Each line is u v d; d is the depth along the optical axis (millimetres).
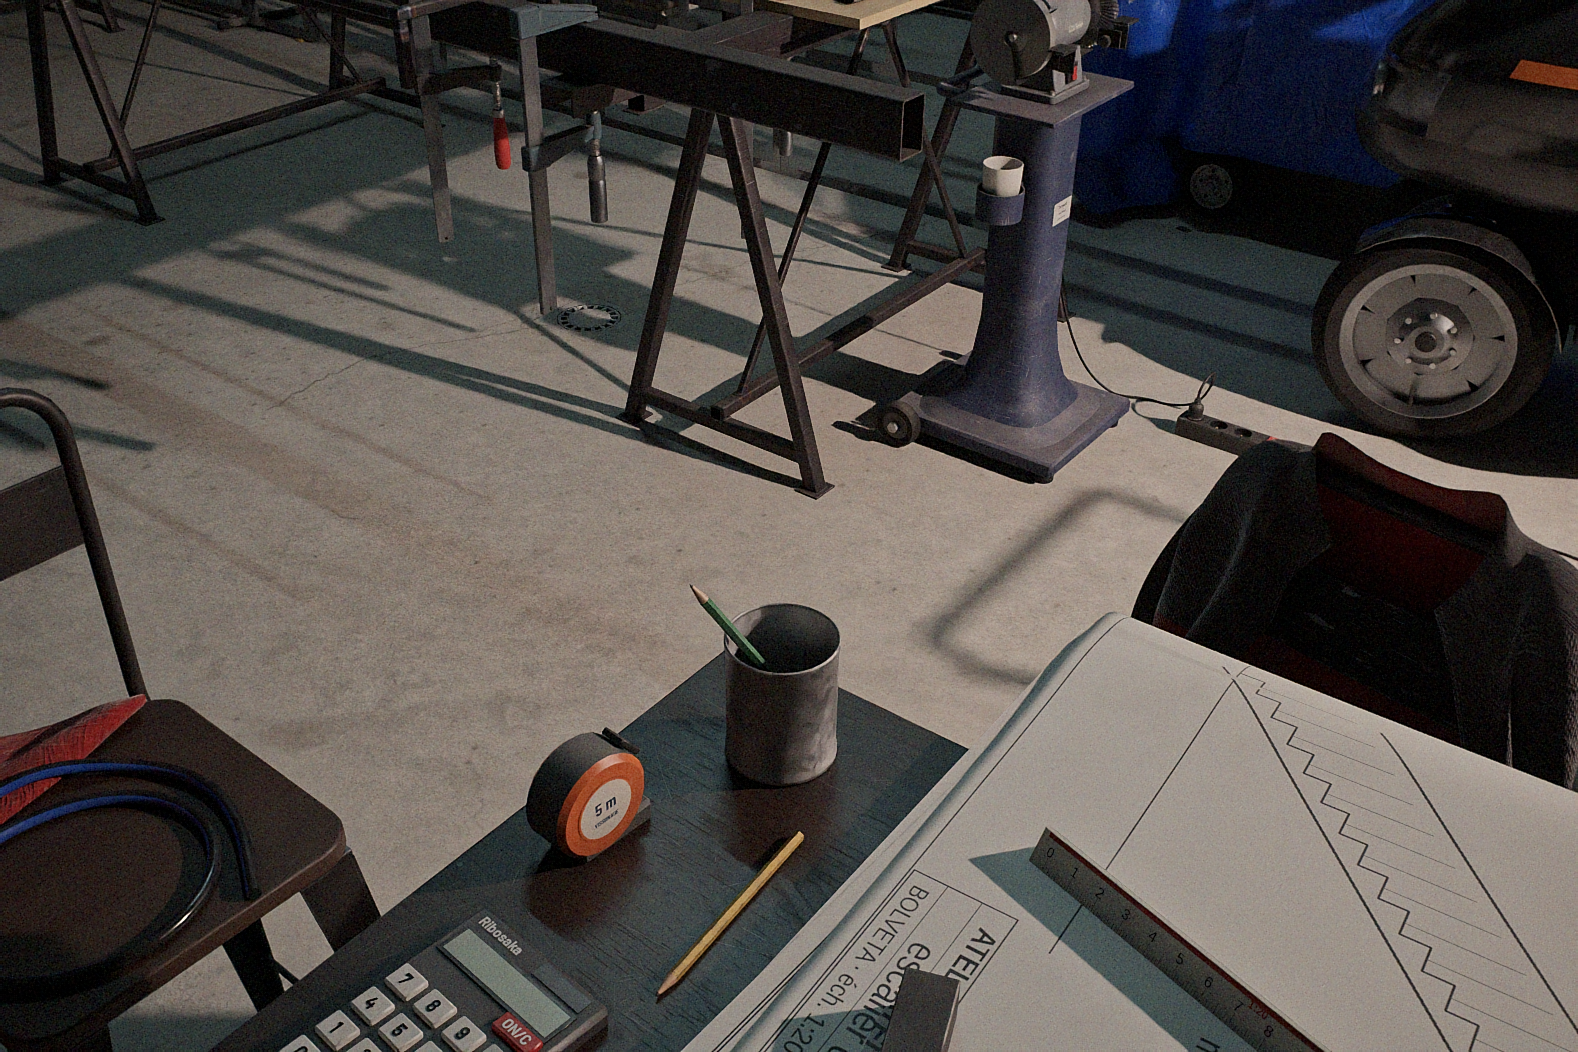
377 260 4037
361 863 2199
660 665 2596
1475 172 2930
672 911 889
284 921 2105
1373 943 846
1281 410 3394
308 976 846
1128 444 3257
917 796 974
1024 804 936
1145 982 821
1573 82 2731
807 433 3021
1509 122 2828
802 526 2969
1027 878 884
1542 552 1118
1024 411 3154
